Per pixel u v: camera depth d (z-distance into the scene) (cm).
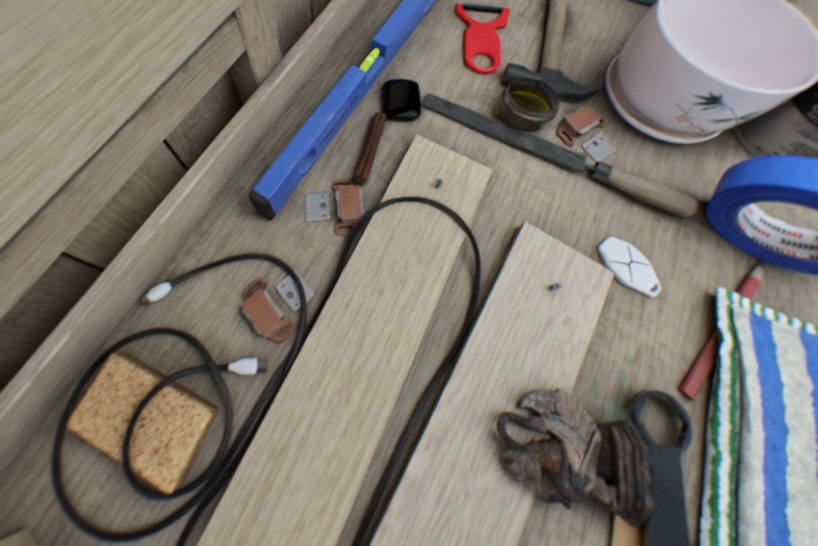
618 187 47.8
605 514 35.2
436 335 41.8
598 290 41.8
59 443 37.4
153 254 41.8
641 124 50.6
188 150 50.3
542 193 48.8
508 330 40.1
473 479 34.8
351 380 38.3
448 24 61.5
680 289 43.7
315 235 46.7
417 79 56.8
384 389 37.9
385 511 34.0
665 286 43.8
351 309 41.1
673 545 32.7
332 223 47.3
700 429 37.9
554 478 33.9
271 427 36.6
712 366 39.8
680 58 42.2
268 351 41.2
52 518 35.4
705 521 34.3
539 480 33.6
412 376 40.1
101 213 41.9
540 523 34.9
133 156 35.4
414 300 41.5
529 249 43.8
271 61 48.0
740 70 50.8
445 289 43.8
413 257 43.5
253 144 50.3
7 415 33.5
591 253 45.5
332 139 52.3
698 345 41.2
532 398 36.4
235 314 42.9
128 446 34.6
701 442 37.5
